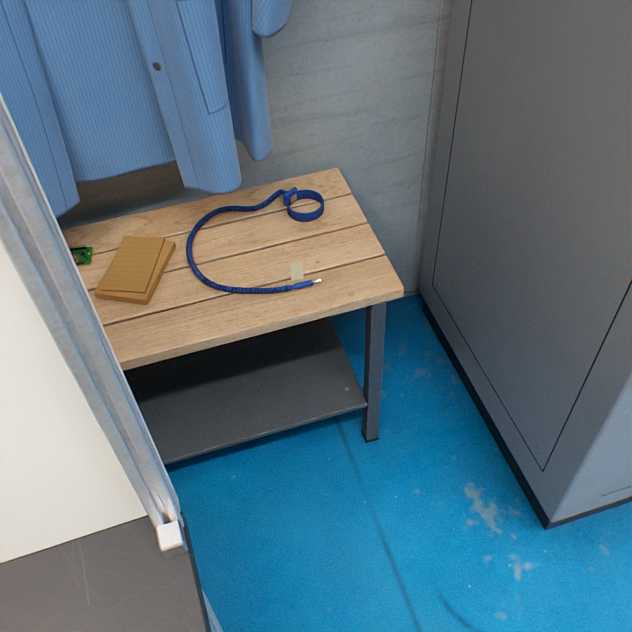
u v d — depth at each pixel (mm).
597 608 1131
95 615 472
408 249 1482
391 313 1568
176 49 823
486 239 1124
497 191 1044
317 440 1360
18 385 369
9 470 422
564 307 941
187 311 1013
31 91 846
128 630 464
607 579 1160
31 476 434
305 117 1155
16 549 493
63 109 909
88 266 1085
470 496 1269
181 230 1131
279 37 1035
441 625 1124
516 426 1199
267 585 1179
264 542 1229
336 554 1209
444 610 1139
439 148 1214
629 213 757
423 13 1078
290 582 1181
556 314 967
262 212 1152
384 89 1161
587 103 779
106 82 912
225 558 1213
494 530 1225
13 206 271
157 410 1255
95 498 477
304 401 1254
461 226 1208
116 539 507
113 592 481
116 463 454
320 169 1246
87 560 497
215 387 1283
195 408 1254
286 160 1209
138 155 1007
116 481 470
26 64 828
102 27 861
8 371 359
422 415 1387
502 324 1148
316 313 1007
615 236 791
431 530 1230
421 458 1324
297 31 1037
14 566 497
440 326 1447
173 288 1045
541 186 919
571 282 907
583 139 803
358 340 1521
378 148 1251
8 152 249
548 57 829
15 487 437
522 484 1264
